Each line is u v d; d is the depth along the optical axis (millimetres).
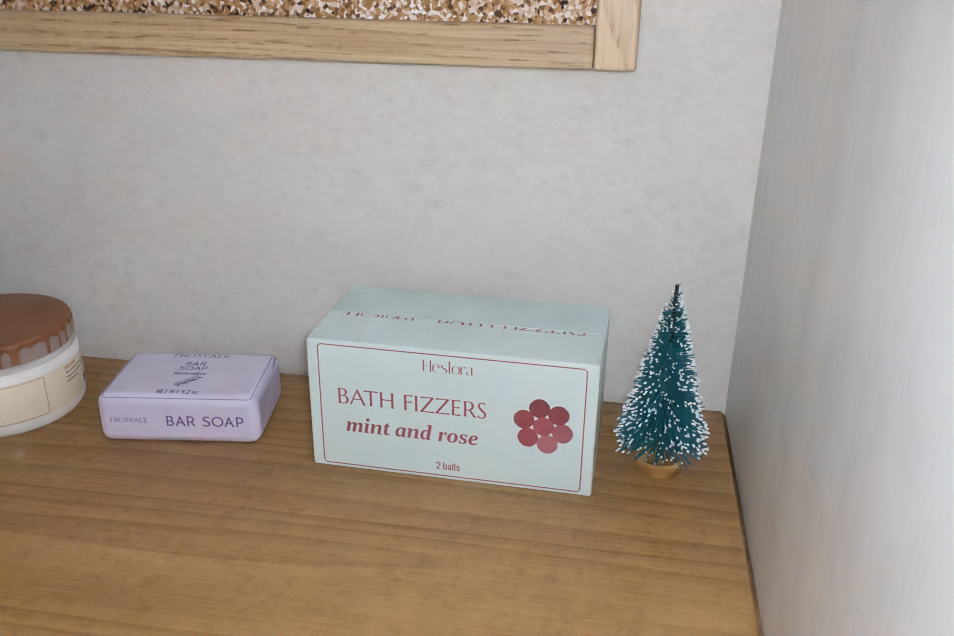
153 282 587
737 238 513
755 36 470
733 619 386
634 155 504
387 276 558
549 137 508
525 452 465
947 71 213
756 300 468
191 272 580
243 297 581
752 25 468
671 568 417
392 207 540
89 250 586
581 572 413
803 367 344
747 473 455
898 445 228
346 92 517
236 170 547
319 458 493
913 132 235
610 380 562
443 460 477
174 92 534
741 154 495
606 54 465
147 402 501
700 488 476
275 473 485
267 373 530
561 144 509
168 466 490
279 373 593
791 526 344
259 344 593
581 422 452
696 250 520
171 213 565
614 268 532
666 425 462
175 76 530
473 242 540
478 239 539
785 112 426
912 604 209
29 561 416
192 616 385
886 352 243
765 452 410
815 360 325
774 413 396
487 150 517
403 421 473
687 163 501
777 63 460
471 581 407
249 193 551
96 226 578
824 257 324
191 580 406
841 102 316
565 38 466
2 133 563
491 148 516
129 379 518
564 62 470
